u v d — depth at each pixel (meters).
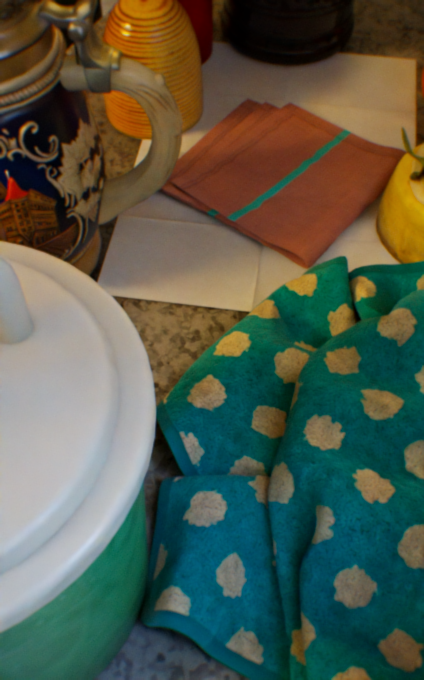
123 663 0.309
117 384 0.225
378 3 0.587
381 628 0.305
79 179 0.361
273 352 0.364
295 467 0.322
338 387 0.338
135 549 0.266
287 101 0.516
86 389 0.218
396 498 0.313
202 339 0.403
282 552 0.321
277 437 0.353
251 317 0.385
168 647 0.313
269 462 0.344
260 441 0.349
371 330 0.351
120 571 0.253
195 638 0.296
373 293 0.397
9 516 0.196
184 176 0.464
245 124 0.497
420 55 0.548
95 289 0.248
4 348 0.225
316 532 0.311
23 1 0.309
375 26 0.569
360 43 0.556
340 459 0.324
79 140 0.353
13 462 0.204
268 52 0.529
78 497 0.204
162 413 0.361
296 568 0.319
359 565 0.308
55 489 0.201
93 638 0.266
